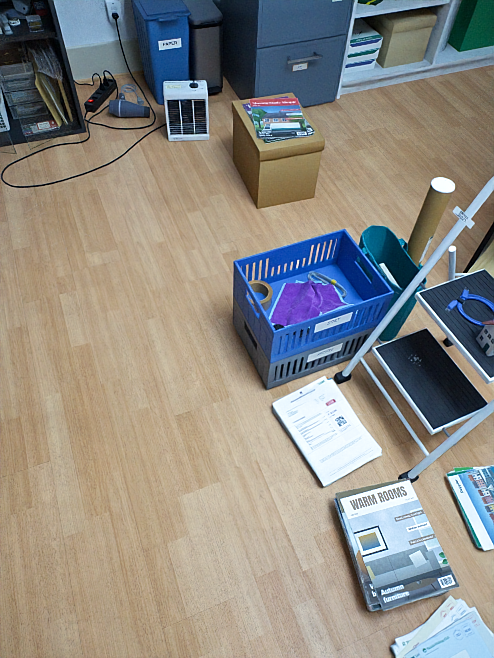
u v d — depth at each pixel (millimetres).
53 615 1295
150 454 1550
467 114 2719
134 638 1272
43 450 1547
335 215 2218
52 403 1640
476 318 1337
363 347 1609
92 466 1523
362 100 2769
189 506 1463
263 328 1506
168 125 2426
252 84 2510
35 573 1350
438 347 1548
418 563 1319
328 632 1293
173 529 1425
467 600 1348
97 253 2036
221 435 1595
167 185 2298
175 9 2367
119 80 2802
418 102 2774
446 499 1501
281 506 1472
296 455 1564
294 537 1423
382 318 1628
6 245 2044
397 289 1595
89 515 1440
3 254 2015
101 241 2076
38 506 1450
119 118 2591
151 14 2330
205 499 1476
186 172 2357
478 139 2587
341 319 1524
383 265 1772
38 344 1772
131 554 1384
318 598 1337
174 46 2460
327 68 2566
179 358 1757
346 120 2652
